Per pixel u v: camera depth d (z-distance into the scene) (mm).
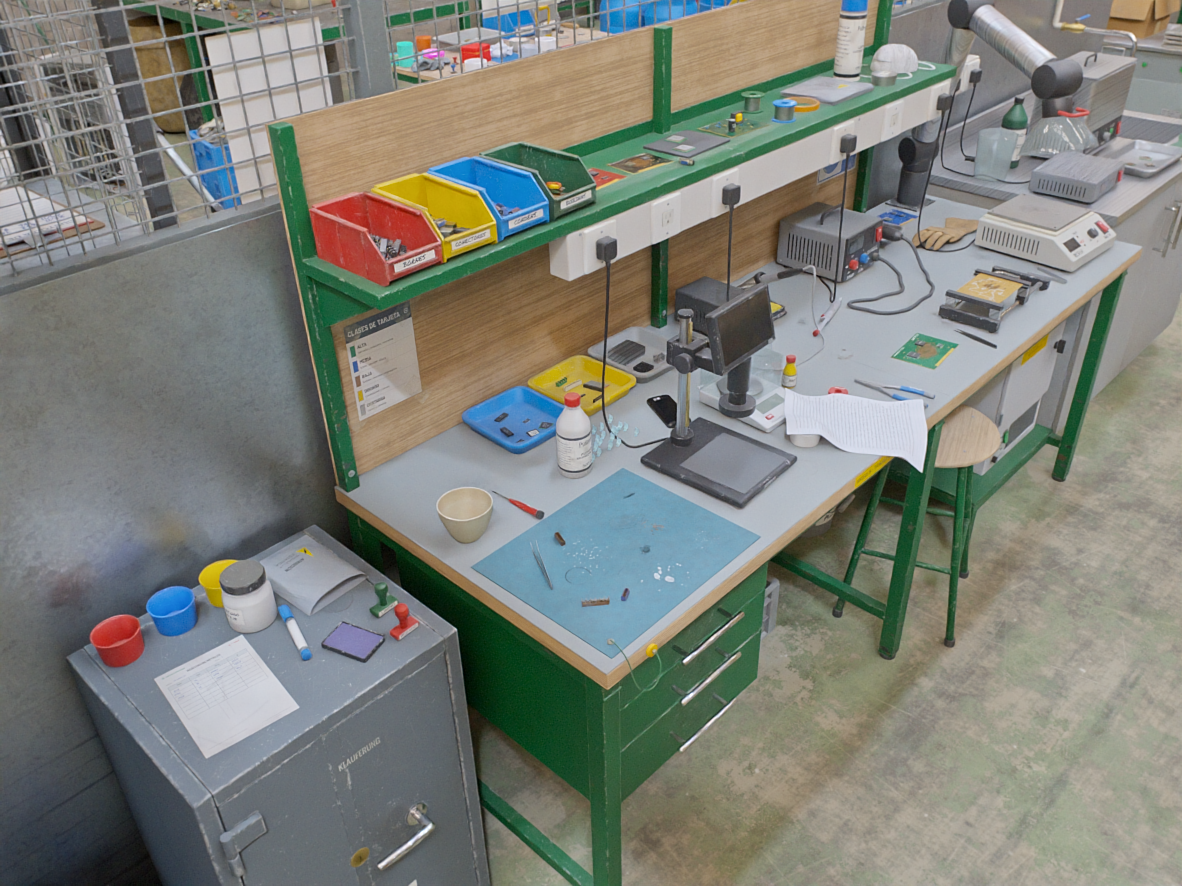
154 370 1634
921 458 2050
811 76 2621
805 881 2123
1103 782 2314
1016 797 2285
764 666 2634
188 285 1623
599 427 2130
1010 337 2423
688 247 2514
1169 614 2762
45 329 1487
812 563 2971
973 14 2725
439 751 1799
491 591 1708
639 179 1993
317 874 1677
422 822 1791
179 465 1731
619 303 2397
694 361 1901
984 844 2187
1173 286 3775
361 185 1755
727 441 2032
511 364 2201
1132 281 3333
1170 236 3306
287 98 1669
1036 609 2789
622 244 1950
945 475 3060
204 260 1627
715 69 2336
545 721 1866
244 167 1658
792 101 2296
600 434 2108
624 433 2109
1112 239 2819
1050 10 3616
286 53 1639
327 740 1574
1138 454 3401
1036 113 3284
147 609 1690
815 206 2805
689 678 1866
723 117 2336
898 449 2032
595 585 1712
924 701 2524
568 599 1684
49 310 1481
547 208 1782
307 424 1896
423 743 1756
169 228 1608
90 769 1829
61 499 1601
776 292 2662
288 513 1942
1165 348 4008
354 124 1701
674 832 2228
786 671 2618
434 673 1707
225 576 1679
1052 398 3295
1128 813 2245
